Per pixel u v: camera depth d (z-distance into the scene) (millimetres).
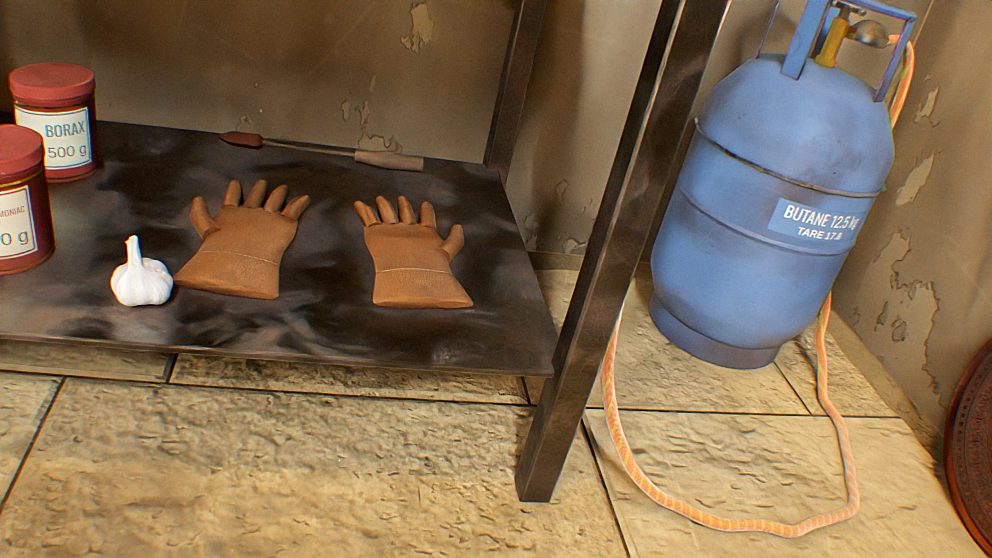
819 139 915
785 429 1036
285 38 1062
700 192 1046
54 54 1017
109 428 785
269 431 837
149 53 1041
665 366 1116
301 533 724
